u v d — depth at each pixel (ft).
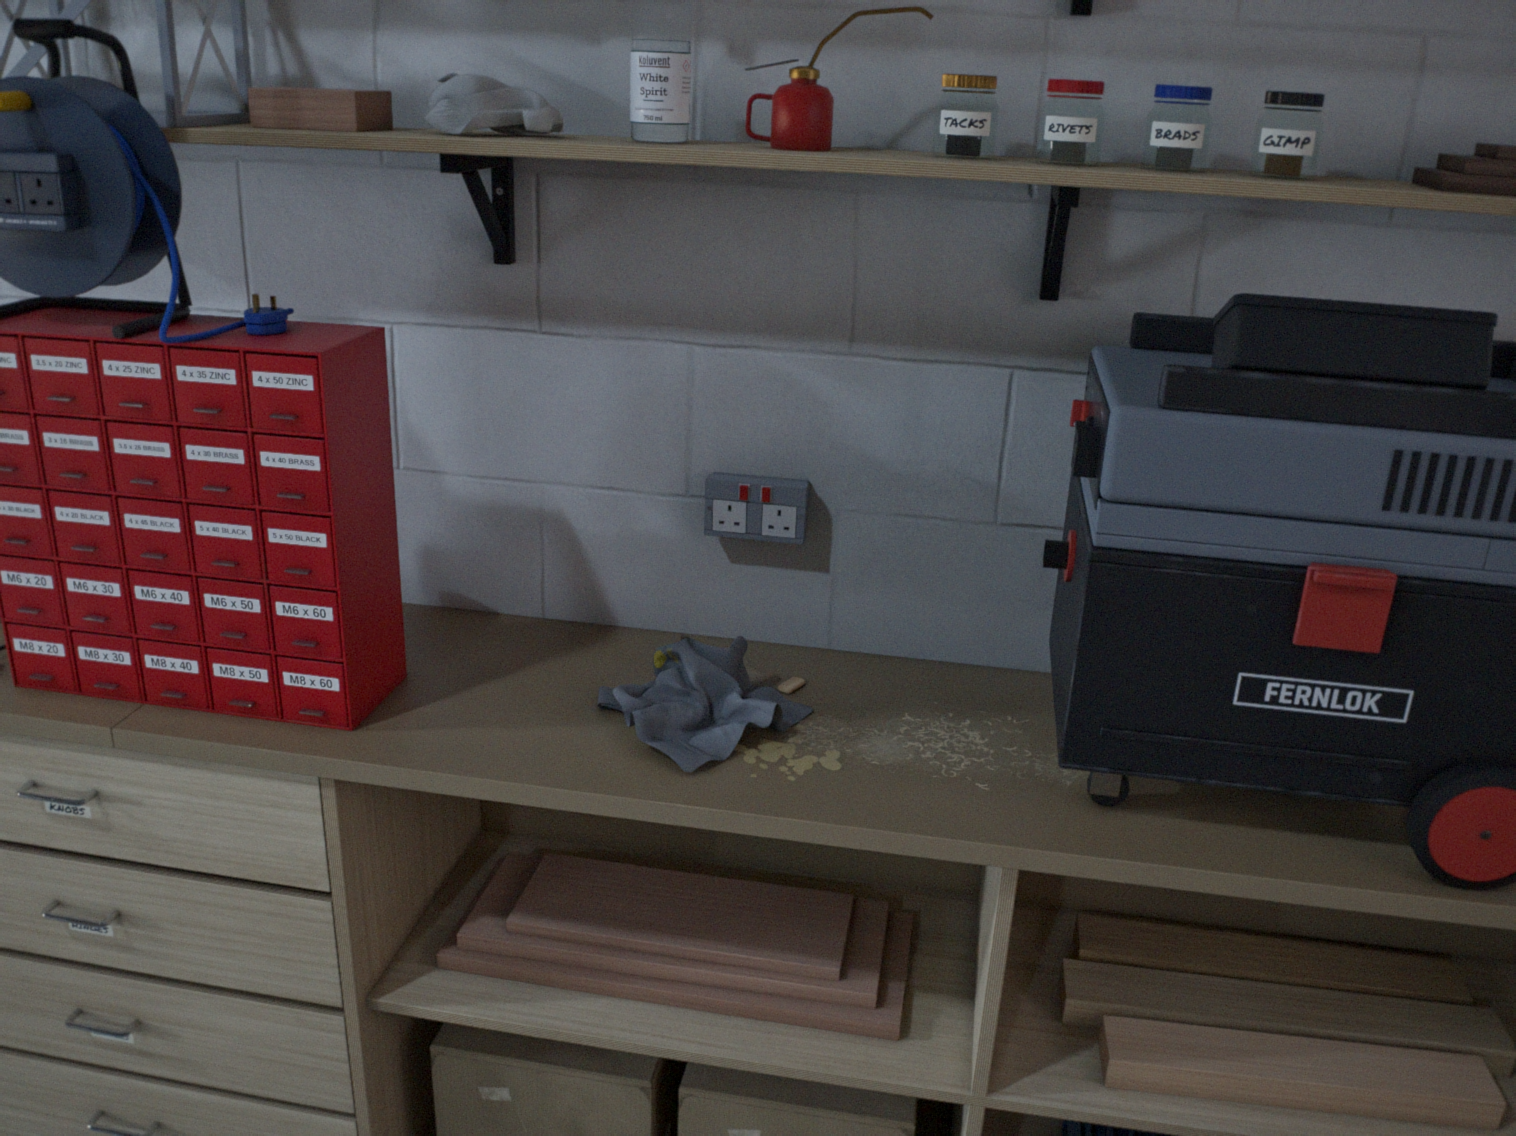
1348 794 4.727
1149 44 5.226
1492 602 4.384
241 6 5.715
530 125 5.193
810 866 6.888
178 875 5.708
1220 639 4.603
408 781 5.217
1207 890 4.757
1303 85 5.177
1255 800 5.212
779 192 5.701
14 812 5.729
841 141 5.578
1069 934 6.497
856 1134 5.848
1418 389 4.220
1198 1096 5.450
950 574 6.196
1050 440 5.882
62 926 5.929
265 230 6.185
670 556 6.421
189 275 6.338
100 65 6.033
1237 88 5.226
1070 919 6.615
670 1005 5.886
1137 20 5.203
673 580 6.465
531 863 6.616
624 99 5.674
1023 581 6.144
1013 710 5.885
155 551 5.321
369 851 5.747
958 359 5.825
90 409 5.137
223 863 5.610
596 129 5.742
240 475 5.122
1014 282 5.661
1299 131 4.784
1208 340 5.311
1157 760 4.812
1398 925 6.406
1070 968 6.012
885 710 5.838
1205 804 5.170
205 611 5.383
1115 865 4.787
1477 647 4.447
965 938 6.439
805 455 6.112
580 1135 6.150
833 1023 5.755
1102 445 4.551
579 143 5.110
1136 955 6.118
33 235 5.009
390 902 6.030
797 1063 5.576
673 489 6.291
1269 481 4.399
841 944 5.992
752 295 5.886
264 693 5.478
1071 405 5.808
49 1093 6.367
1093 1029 5.841
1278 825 5.038
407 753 5.310
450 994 5.900
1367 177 5.256
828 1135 5.879
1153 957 6.108
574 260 5.973
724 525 6.145
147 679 5.563
